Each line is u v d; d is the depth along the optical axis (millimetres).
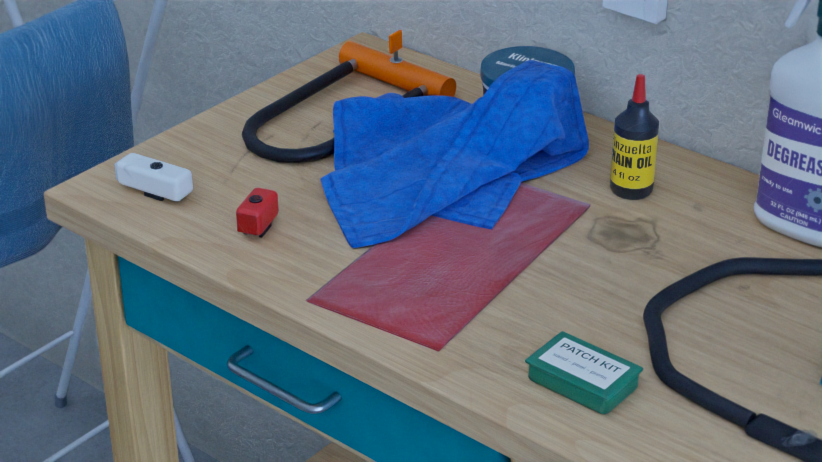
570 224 1636
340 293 1528
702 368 1433
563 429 1361
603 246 1604
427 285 1540
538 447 1350
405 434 1516
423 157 1699
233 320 1622
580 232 1626
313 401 1591
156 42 2327
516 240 1606
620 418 1373
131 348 1794
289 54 2148
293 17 2112
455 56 1951
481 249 1593
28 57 1966
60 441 2743
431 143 1706
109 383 1834
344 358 1474
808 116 1535
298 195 1688
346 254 1592
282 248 1601
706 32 1698
